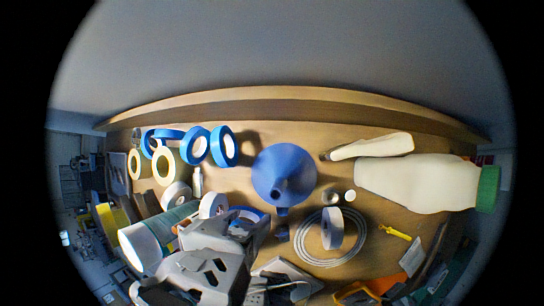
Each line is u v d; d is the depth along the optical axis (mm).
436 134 201
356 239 223
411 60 73
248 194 246
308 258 225
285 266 216
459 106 93
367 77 124
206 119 240
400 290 182
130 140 288
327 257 226
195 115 210
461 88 60
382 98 138
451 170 55
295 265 230
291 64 122
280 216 239
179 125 267
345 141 237
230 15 60
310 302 218
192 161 213
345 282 216
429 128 173
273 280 201
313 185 227
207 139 237
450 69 51
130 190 264
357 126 236
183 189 219
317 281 214
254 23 70
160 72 109
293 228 236
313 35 80
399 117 157
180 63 104
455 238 167
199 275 52
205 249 83
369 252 217
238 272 62
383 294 191
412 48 59
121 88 107
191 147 199
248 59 114
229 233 101
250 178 247
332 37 79
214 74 136
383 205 223
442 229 169
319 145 240
